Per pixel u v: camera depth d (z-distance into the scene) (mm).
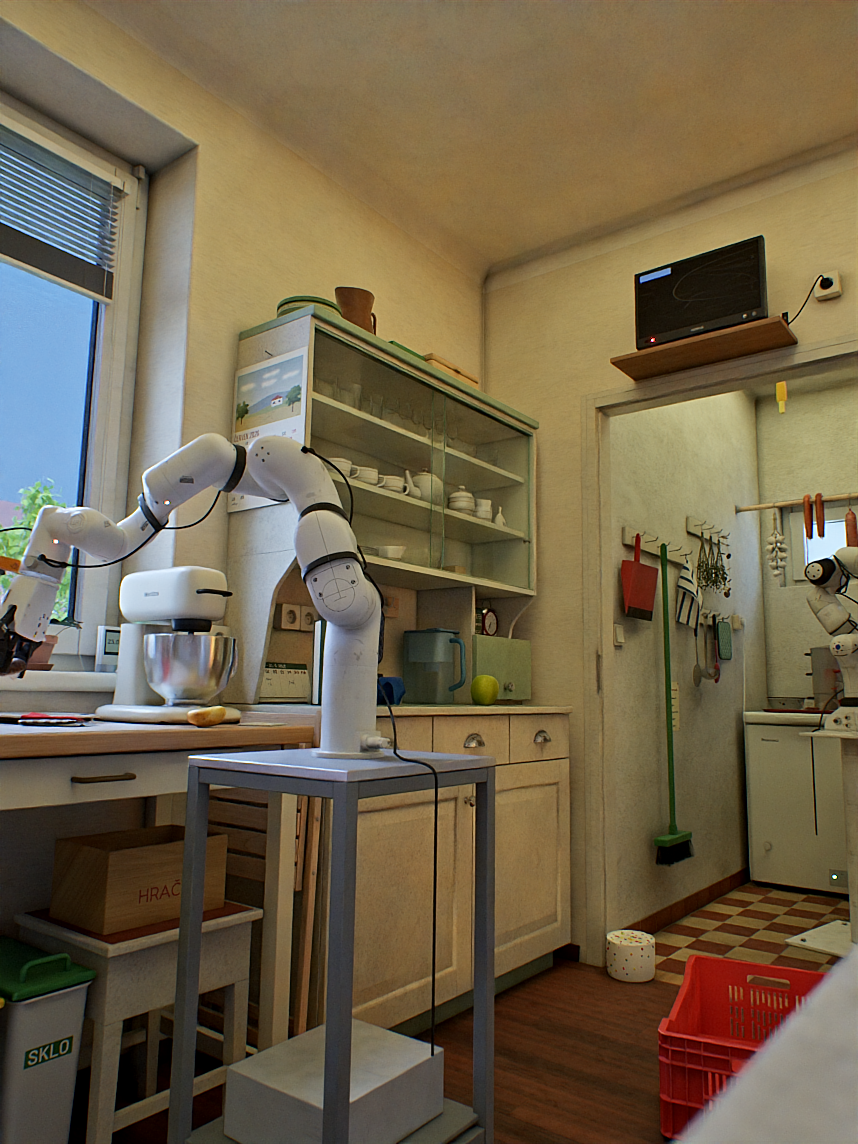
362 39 2269
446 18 2194
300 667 2388
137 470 2323
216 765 1326
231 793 2058
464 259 3362
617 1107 1849
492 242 3277
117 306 2298
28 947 1582
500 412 2952
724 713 4069
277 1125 1231
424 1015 2258
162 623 1972
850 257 2599
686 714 3668
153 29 2221
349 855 1150
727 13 2163
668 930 3261
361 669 1401
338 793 1163
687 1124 1694
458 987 2290
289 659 2439
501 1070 2022
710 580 3946
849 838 3135
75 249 2217
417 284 3120
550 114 2549
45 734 1331
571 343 3192
